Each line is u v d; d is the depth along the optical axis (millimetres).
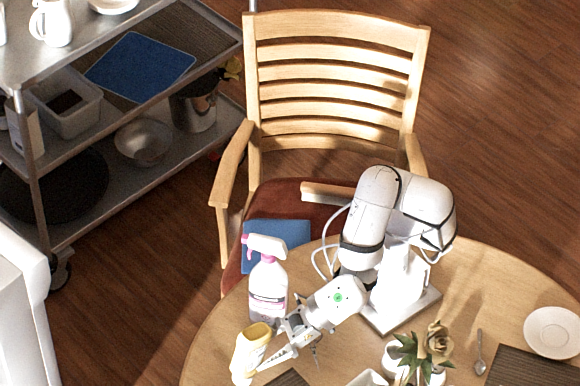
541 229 4040
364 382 2749
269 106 3398
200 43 3841
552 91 4487
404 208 2533
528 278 2977
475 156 4258
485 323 2885
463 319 2892
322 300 2475
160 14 3933
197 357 2808
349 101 4429
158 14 3933
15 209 3804
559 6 4820
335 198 3430
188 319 3776
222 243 3369
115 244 3969
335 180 3529
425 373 2575
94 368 3646
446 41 4660
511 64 4581
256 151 3470
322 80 4501
